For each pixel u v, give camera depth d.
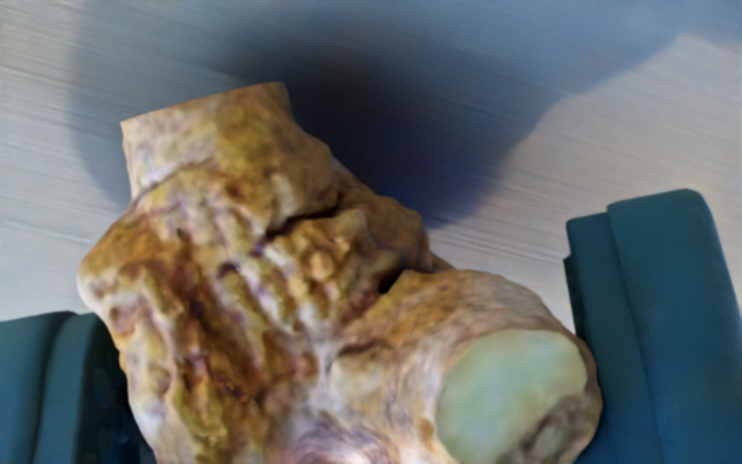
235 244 0.109
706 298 0.109
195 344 0.107
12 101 0.123
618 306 0.110
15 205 0.132
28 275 0.139
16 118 0.124
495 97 0.130
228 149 0.109
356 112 0.129
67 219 0.134
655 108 0.133
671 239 0.113
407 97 0.128
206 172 0.109
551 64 0.128
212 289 0.110
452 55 0.125
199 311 0.109
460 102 0.130
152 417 0.108
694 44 0.128
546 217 0.143
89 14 0.117
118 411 0.122
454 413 0.097
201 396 0.107
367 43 0.123
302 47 0.123
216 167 0.109
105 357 0.123
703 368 0.104
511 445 0.098
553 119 0.133
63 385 0.117
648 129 0.135
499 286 0.107
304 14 0.120
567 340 0.097
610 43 0.127
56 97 0.123
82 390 0.116
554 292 0.151
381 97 0.128
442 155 0.134
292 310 0.110
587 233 0.117
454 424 0.097
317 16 0.120
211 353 0.108
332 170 0.115
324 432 0.111
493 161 0.136
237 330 0.110
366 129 0.131
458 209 0.140
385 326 0.108
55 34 0.118
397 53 0.124
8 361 0.119
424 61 0.126
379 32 0.123
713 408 0.101
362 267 0.110
